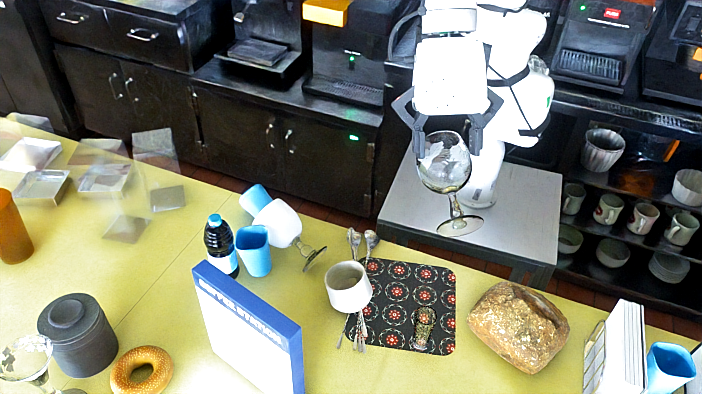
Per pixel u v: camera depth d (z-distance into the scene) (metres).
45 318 0.864
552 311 0.953
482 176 1.418
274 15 2.269
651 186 1.900
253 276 1.090
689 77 1.776
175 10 2.115
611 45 1.804
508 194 1.534
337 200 2.407
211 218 0.977
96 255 1.117
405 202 1.495
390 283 1.086
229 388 0.909
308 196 2.467
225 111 2.326
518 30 1.047
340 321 1.016
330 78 2.261
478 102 0.737
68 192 1.257
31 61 2.538
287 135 2.227
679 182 1.810
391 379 0.931
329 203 2.443
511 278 1.914
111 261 1.107
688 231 1.935
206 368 0.935
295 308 1.035
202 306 0.860
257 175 2.515
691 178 1.879
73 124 2.810
